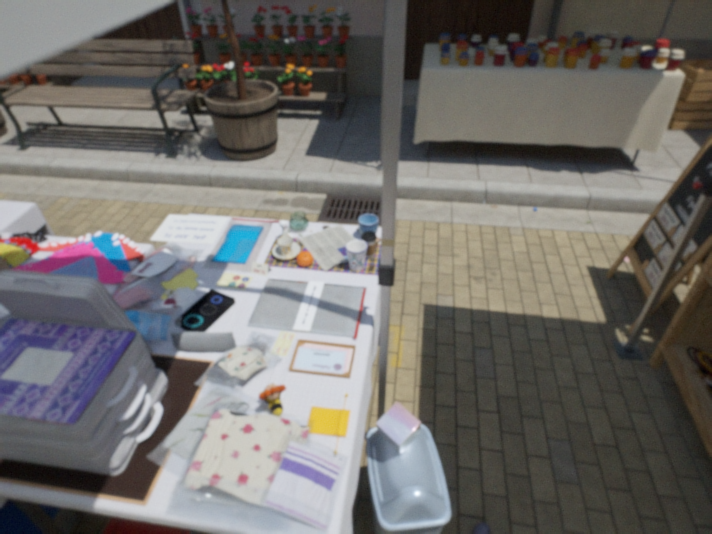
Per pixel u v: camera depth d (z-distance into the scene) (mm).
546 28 4658
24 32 464
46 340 1291
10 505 1768
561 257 3164
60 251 2080
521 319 2730
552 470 2037
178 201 3873
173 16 5288
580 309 2781
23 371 1209
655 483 1977
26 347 1273
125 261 2013
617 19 4515
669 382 2370
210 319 1732
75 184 4152
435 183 3743
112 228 3587
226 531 1180
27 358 1243
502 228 3446
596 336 2615
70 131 4769
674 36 4524
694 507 1897
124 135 4650
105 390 1171
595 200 3553
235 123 3874
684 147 4114
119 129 4773
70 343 1280
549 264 3111
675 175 3740
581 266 3087
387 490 1552
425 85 3661
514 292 2911
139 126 4817
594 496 1942
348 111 4980
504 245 3285
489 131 3789
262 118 3917
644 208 3524
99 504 1228
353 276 1910
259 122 3925
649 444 2112
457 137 3869
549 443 2129
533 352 2539
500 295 2894
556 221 3506
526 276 3024
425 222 3533
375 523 1775
